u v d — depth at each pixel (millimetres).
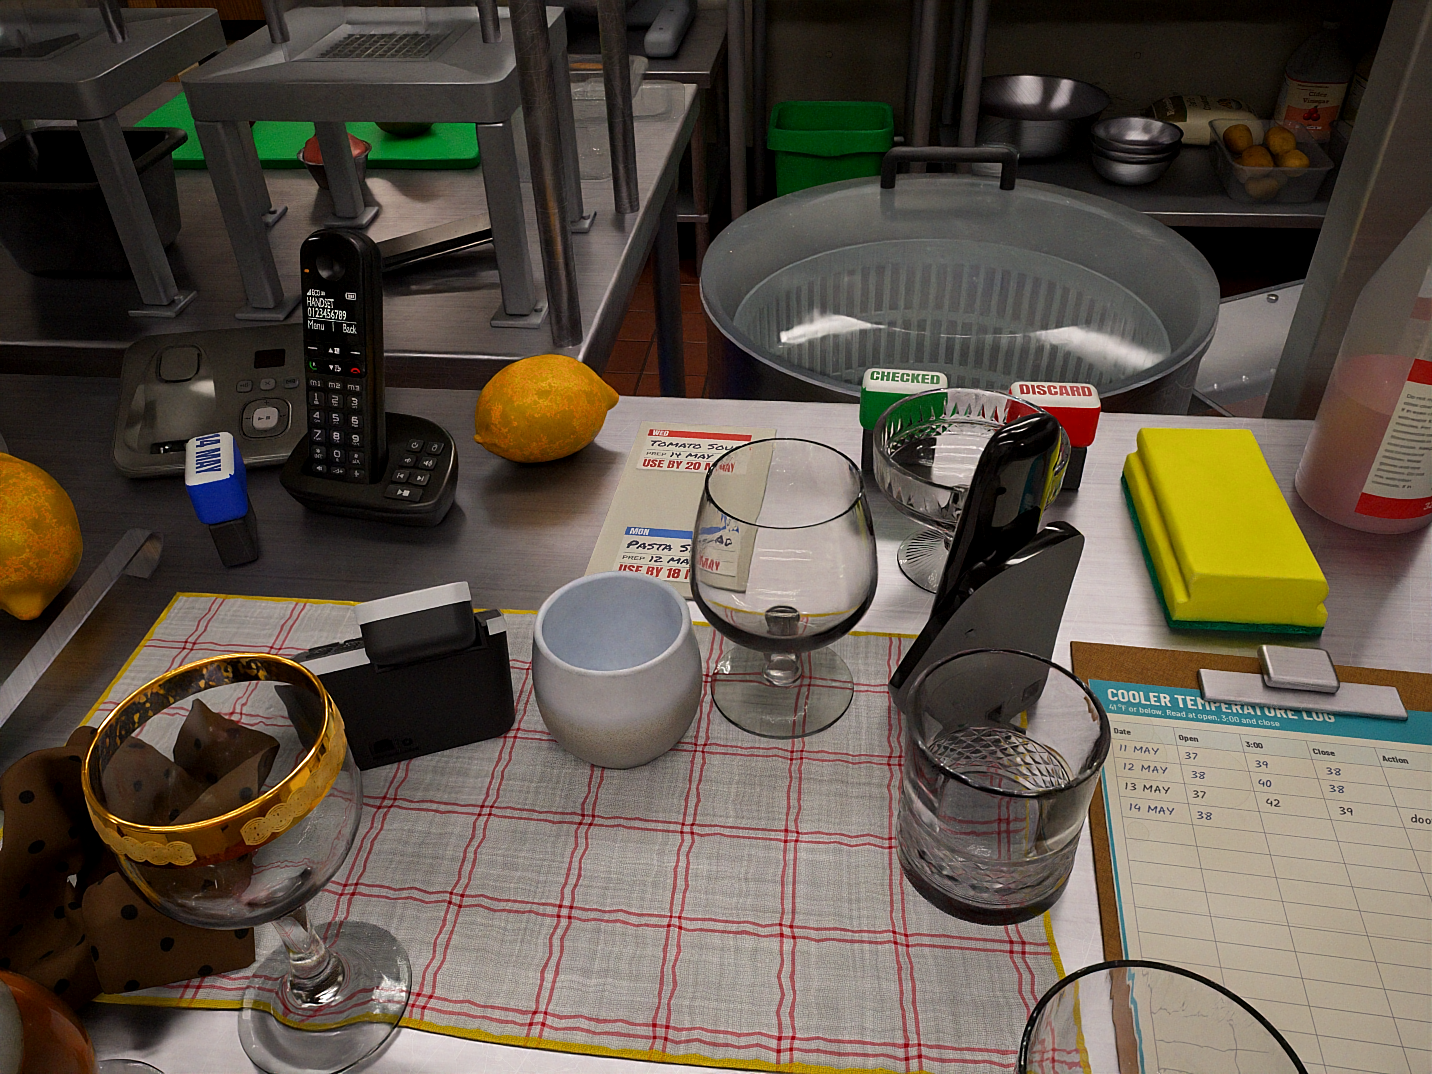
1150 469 709
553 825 548
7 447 837
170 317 996
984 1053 453
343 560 718
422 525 739
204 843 352
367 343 707
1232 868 514
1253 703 589
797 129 3085
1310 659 599
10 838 458
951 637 526
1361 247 788
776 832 541
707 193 2946
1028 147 2902
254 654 408
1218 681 600
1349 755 564
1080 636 643
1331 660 599
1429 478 676
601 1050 459
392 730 568
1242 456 708
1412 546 696
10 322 999
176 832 348
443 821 552
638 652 607
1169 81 3202
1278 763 561
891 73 3277
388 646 469
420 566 711
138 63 938
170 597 695
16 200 1007
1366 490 690
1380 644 630
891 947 491
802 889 516
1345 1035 452
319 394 724
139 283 989
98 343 966
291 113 875
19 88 889
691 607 673
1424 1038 450
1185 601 633
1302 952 480
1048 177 2920
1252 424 809
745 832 542
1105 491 751
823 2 3182
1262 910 497
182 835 349
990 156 1311
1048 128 2849
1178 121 3017
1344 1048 447
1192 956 481
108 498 781
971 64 2576
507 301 957
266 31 983
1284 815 536
